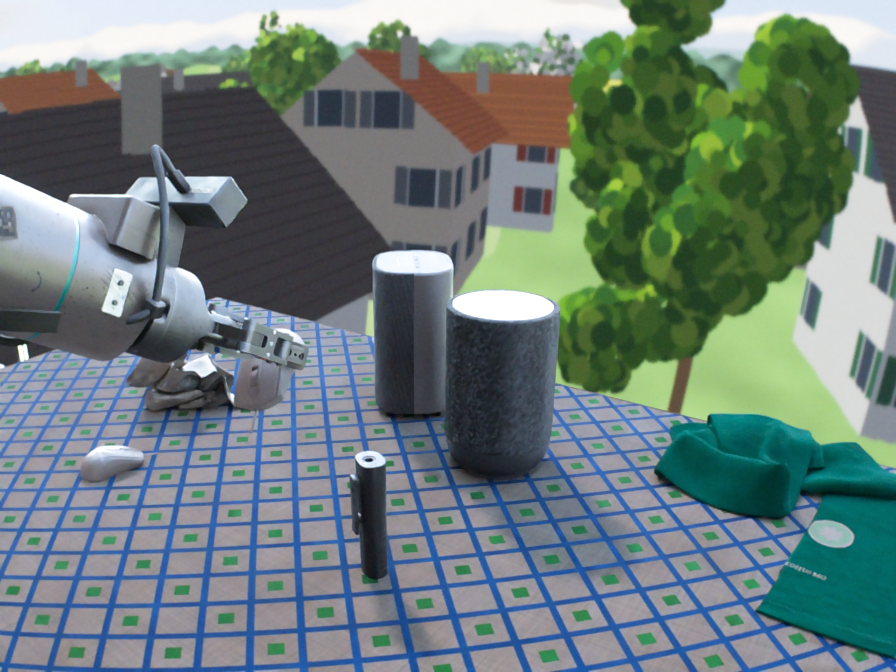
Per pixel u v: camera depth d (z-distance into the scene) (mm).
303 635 722
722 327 11475
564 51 11982
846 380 10195
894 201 9443
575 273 12761
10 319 427
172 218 551
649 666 685
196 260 14486
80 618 710
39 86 13297
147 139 14011
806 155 10295
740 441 1078
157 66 13540
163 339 541
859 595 757
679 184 11630
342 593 789
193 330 558
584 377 12777
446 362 1009
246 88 13722
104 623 708
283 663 681
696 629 733
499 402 964
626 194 12111
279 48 13353
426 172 13484
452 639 726
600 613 764
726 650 700
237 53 13475
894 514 912
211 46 13414
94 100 13634
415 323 1140
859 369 10055
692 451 1042
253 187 14210
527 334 938
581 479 1031
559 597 790
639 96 11623
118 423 1150
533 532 909
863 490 954
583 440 1142
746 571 824
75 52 13194
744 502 938
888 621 707
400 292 1122
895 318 9665
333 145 13805
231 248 14456
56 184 13973
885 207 9559
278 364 611
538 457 1022
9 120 13360
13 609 704
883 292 9766
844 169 9925
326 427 1166
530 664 692
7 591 731
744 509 935
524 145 12744
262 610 755
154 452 1067
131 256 496
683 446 1061
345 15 12969
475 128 13017
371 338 1552
